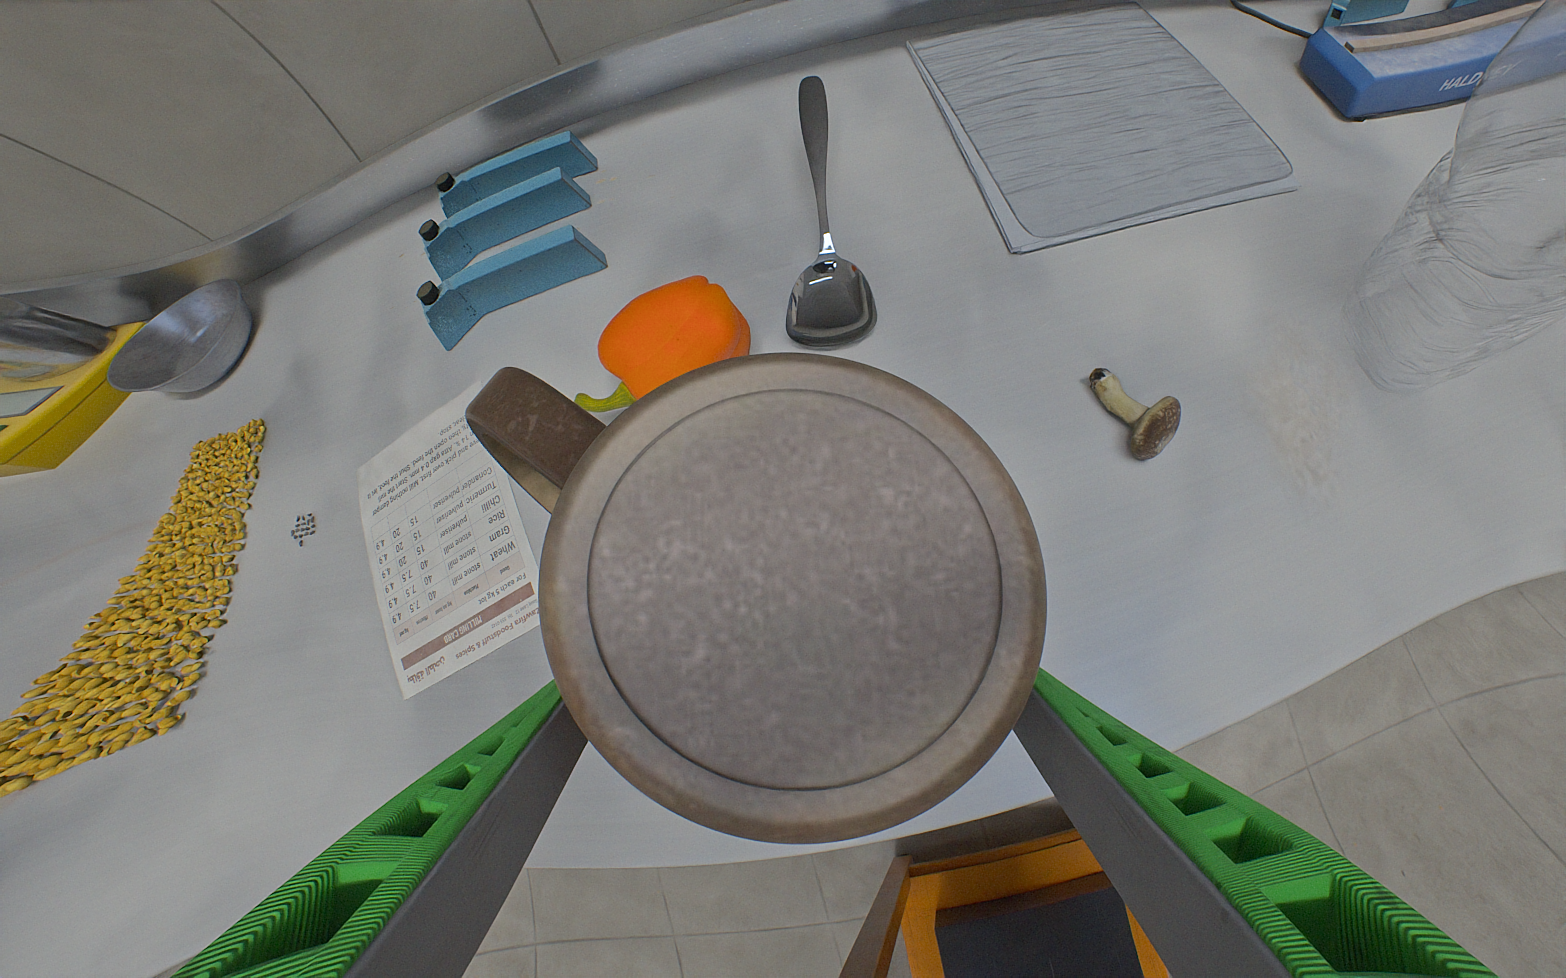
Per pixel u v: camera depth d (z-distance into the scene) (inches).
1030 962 25.44
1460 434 12.52
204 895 11.14
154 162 18.20
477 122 21.10
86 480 18.00
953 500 4.14
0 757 13.16
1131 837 2.42
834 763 3.29
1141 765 2.94
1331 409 13.55
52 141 17.38
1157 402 13.31
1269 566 12.14
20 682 14.37
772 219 18.60
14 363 18.78
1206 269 15.92
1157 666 11.61
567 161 20.31
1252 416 13.83
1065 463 14.00
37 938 11.43
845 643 3.63
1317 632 11.20
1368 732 35.27
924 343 15.94
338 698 12.92
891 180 18.75
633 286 18.11
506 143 22.33
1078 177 17.55
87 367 19.55
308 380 18.70
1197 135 17.92
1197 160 17.41
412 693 12.89
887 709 3.47
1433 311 14.27
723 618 3.61
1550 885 30.78
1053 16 21.69
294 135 18.89
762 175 19.58
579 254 17.79
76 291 20.93
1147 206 16.76
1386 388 13.51
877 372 4.46
